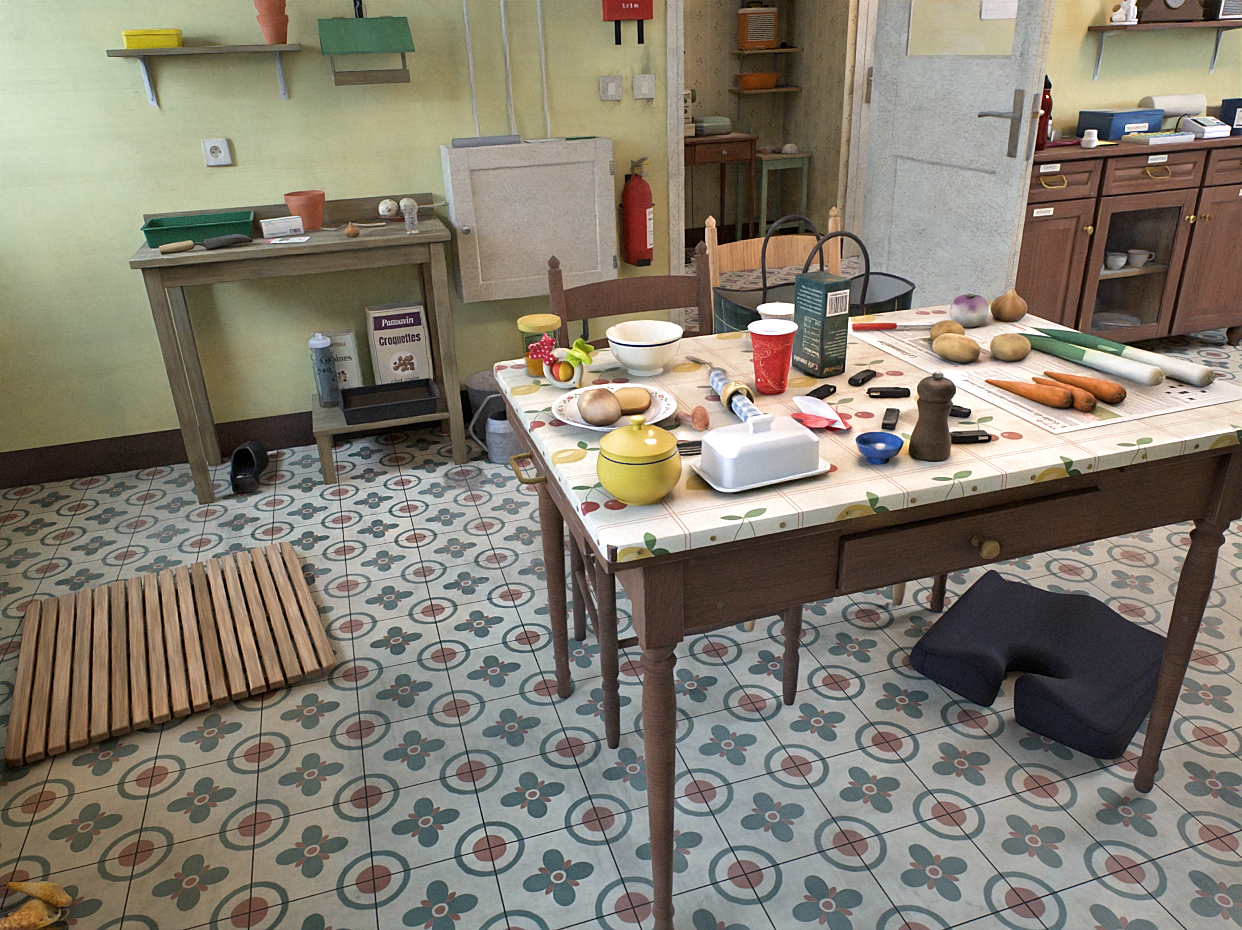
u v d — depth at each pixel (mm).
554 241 3147
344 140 2989
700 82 5927
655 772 1292
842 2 5312
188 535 2735
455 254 3136
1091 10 3624
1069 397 1400
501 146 2982
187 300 3029
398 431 3421
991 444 1305
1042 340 1670
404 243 2784
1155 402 1427
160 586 2436
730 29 5857
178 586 2399
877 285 2195
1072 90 3735
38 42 2648
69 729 1924
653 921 1478
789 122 6116
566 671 1966
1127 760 1767
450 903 1522
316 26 2843
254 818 1707
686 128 5653
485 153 2962
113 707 1956
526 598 2359
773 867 1566
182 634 2229
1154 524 1419
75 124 2750
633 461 1127
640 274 3474
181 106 2815
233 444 3254
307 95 2907
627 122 3242
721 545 1137
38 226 2821
